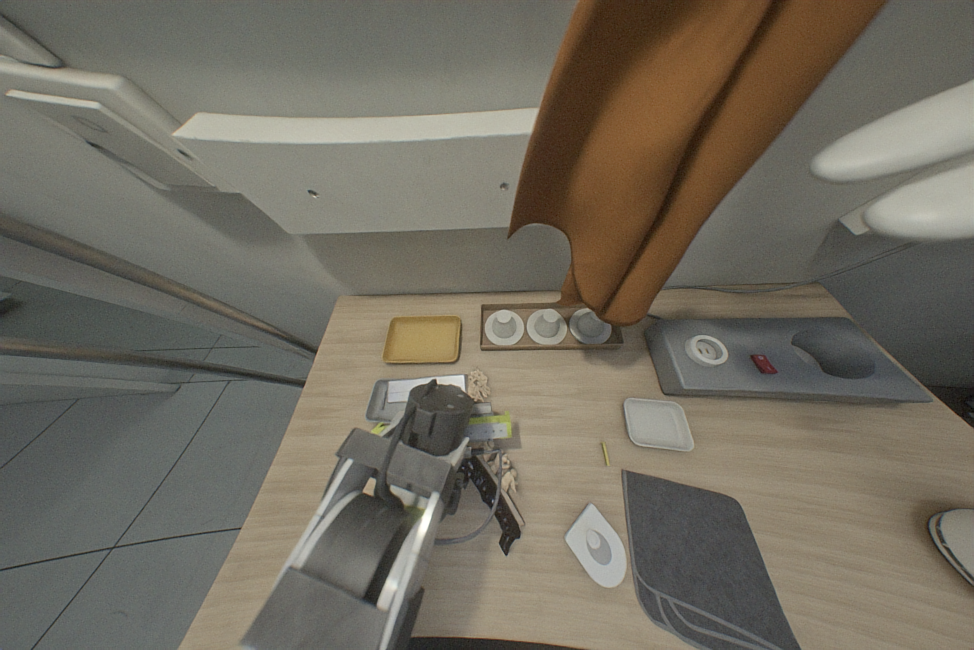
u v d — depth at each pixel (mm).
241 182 272
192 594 1012
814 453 379
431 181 263
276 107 250
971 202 141
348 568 142
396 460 167
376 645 127
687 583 318
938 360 904
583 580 326
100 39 230
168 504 1142
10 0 224
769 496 358
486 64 217
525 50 210
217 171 263
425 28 202
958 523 330
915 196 149
